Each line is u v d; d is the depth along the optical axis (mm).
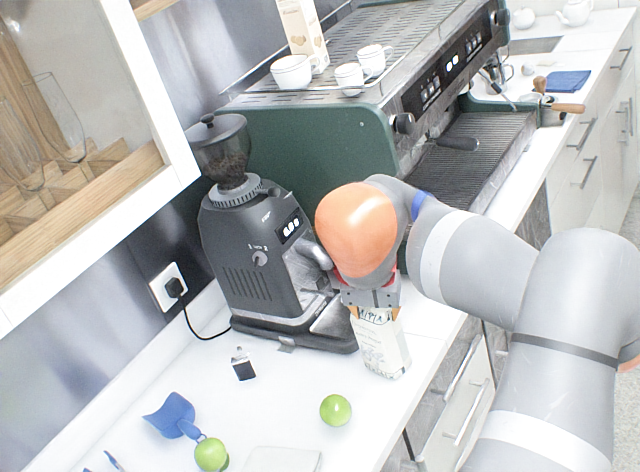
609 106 2533
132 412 1481
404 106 1423
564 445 671
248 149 1586
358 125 1374
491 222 911
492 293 871
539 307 728
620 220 2857
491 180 1694
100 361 1435
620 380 2336
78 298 1378
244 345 1571
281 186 1601
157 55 1495
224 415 1394
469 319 1552
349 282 1138
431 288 919
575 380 690
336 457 1223
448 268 886
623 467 2060
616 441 2141
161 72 1508
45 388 1331
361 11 2001
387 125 1350
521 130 1852
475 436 1641
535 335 721
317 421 1309
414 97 1457
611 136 2598
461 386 1543
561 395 689
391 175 1406
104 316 1434
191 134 1369
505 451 684
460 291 887
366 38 1754
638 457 2074
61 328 1350
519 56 2609
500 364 1750
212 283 1686
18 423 1289
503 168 1769
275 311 1496
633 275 727
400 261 1540
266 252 1395
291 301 1458
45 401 1333
